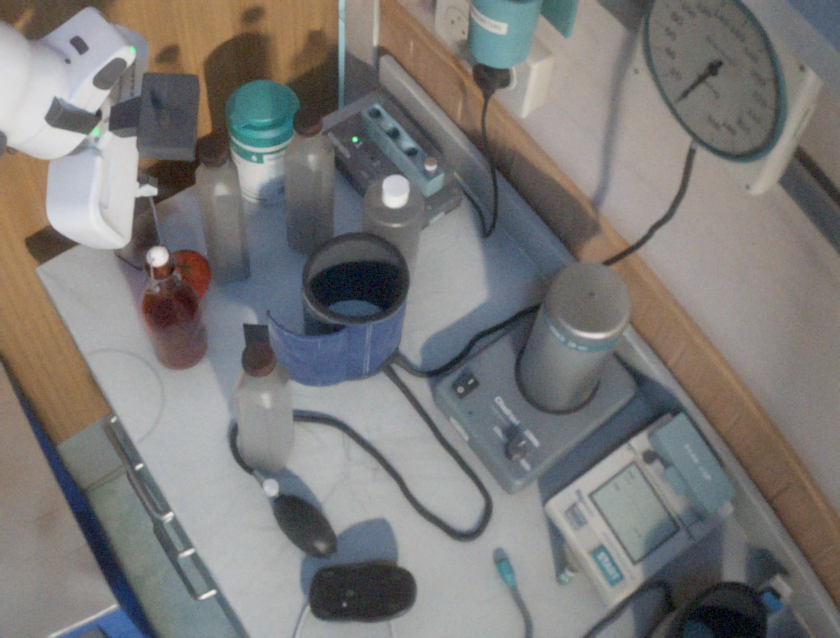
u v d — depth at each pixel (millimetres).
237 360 1147
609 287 914
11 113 783
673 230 925
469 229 1209
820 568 833
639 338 1033
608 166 987
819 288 738
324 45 1421
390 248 1052
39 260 1371
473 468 1039
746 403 890
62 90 812
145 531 1905
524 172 1137
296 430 1090
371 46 1341
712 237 867
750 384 891
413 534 1006
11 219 1280
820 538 822
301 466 1066
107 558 1746
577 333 896
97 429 1805
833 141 658
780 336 817
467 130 1219
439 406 1070
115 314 1199
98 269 1237
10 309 1407
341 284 1141
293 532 992
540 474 1004
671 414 1007
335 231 1230
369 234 1063
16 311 1419
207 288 1171
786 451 849
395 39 1282
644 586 929
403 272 1034
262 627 969
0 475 1236
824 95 649
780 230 766
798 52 402
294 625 967
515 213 1157
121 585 1714
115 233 897
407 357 1124
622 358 1064
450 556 987
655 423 972
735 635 820
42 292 1425
